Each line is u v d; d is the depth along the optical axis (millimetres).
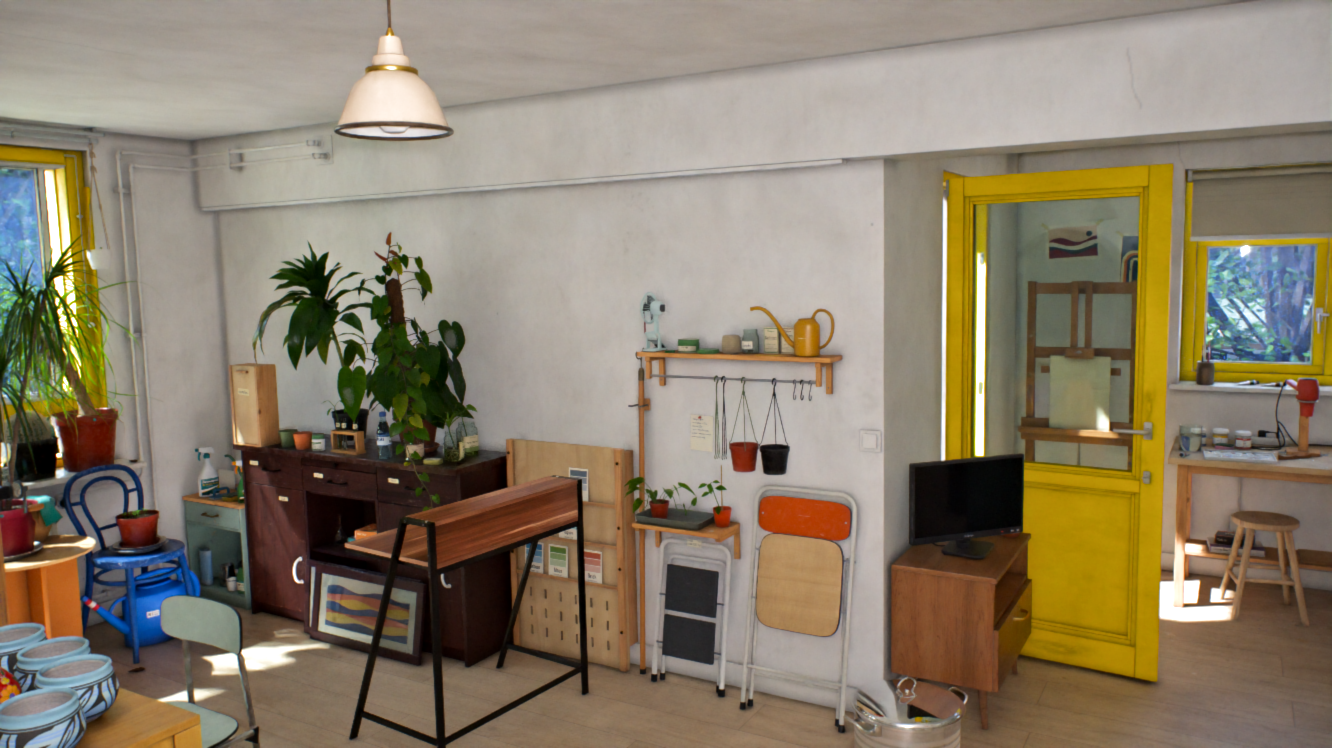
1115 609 4093
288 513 4845
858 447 3705
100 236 4929
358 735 3718
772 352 3812
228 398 5584
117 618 4594
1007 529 3899
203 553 5321
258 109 4356
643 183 4065
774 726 3718
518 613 4515
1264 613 4768
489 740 3657
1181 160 5215
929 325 4136
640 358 4121
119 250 5015
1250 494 5209
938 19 2980
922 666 3711
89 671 2303
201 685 4201
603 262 4205
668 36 3127
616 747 3583
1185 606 4885
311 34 2998
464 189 4417
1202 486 5320
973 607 3590
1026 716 3755
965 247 4281
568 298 4317
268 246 5288
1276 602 4913
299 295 4516
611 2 2707
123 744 2114
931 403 4203
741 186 3842
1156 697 3892
